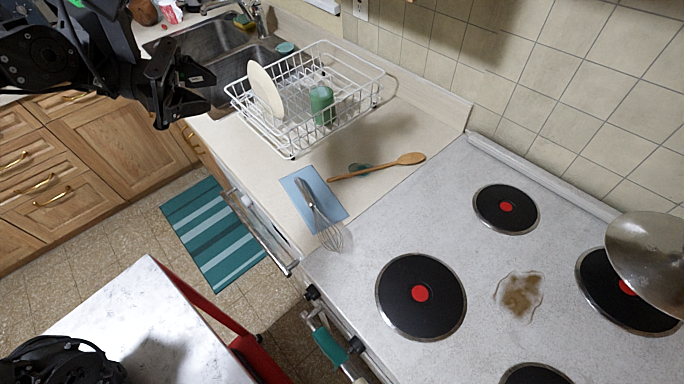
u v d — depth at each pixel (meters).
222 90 1.388
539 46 0.658
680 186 0.608
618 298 0.622
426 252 0.718
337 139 0.968
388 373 0.614
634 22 0.527
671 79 0.532
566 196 0.771
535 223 0.739
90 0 0.334
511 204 0.774
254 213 1.158
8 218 1.552
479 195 0.794
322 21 1.192
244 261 1.730
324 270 0.707
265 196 0.850
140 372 0.575
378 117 1.018
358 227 0.770
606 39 0.568
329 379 1.366
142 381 0.565
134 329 0.622
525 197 0.781
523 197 0.781
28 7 1.323
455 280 0.666
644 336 0.584
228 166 0.929
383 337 0.615
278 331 1.501
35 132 1.419
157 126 0.452
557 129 0.728
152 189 2.063
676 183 0.610
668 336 0.583
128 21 0.394
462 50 0.800
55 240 1.837
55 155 1.525
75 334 0.624
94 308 0.654
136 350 0.598
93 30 0.376
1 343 1.553
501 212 0.759
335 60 1.235
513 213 0.755
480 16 0.717
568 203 0.771
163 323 0.626
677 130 0.564
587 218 0.743
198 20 1.552
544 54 0.660
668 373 0.549
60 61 0.352
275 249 1.328
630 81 0.575
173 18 1.513
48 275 1.765
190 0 1.566
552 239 0.716
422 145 0.928
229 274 1.689
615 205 0.725
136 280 0.686
